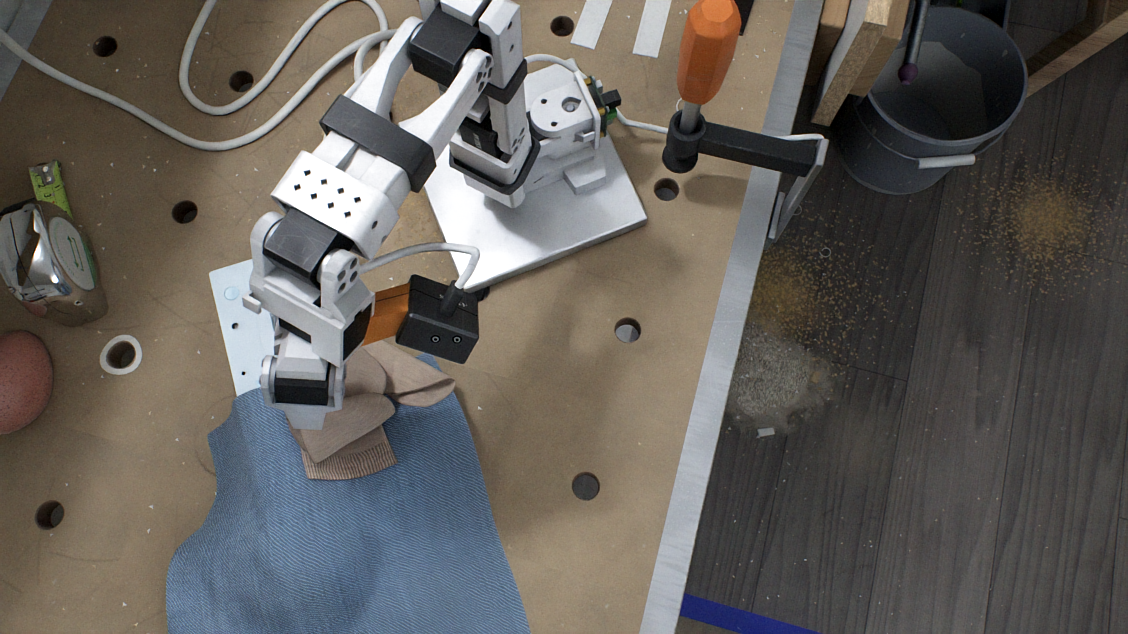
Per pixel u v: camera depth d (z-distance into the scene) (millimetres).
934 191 1676
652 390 691
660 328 706
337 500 606
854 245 1650
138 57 789
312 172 446
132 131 769
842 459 1539
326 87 776
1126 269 1623
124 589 660
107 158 762
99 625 654
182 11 802
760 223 730
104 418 697
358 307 463
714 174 743
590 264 723
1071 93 1726
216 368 706
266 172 754
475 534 658
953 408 1559
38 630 654
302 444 599
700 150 661
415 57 481
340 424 587
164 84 781
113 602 658
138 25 799
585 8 791
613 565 655
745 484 1531
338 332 458
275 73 776
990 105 1564
